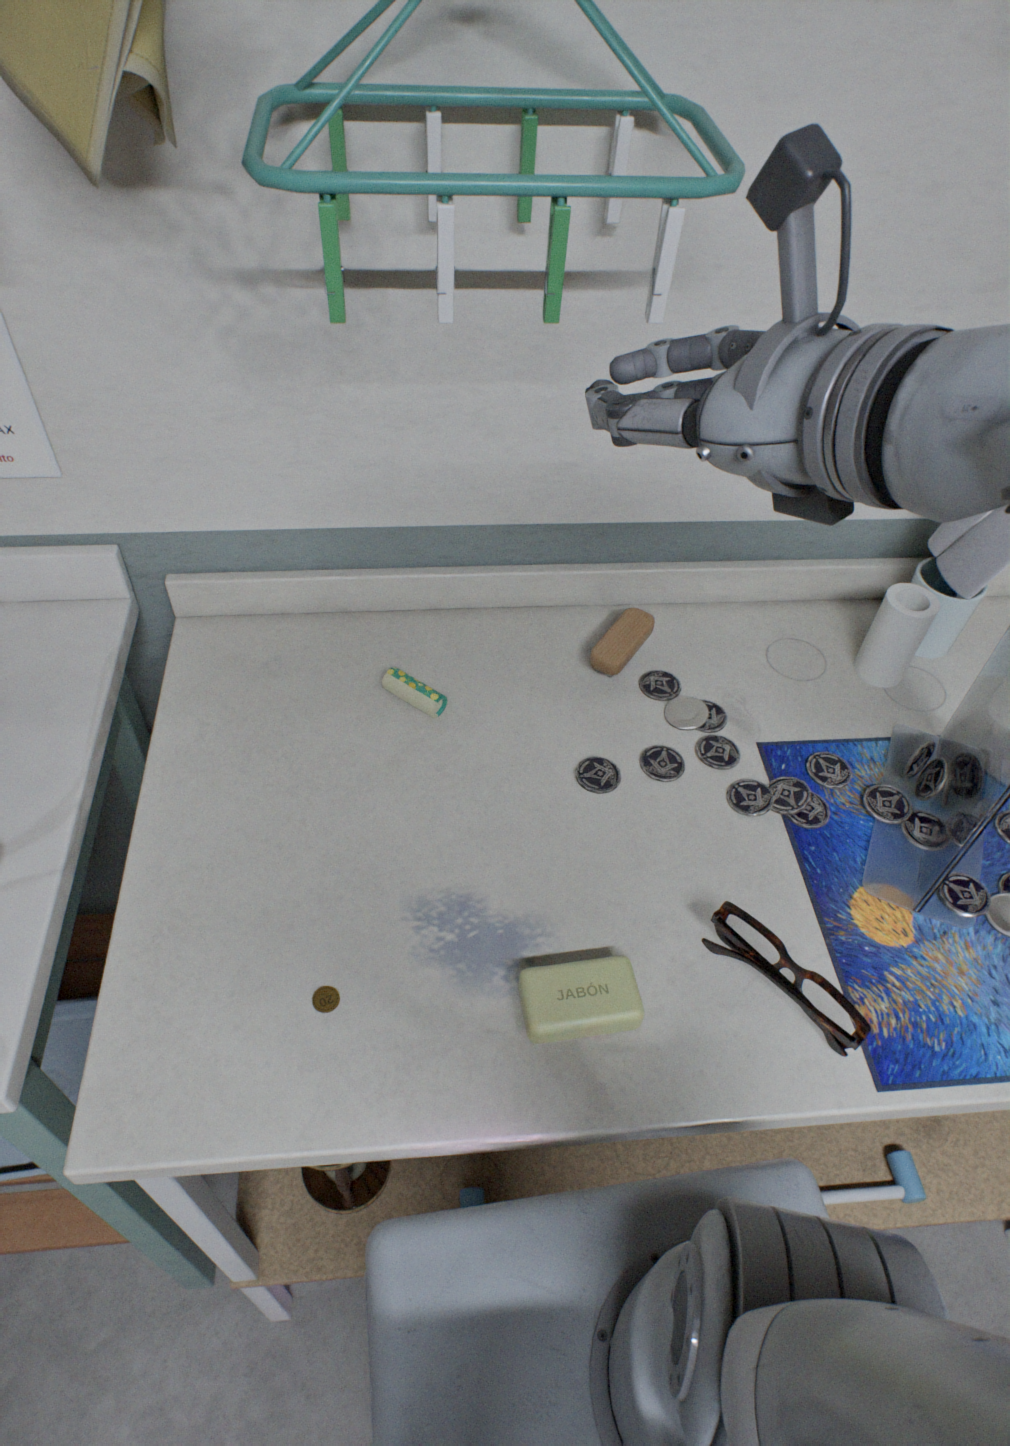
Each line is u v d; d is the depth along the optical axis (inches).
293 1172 45.23
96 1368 49.48
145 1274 52.37
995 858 32.77
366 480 35.66
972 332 10.78
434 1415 19.53
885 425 11.25
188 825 32.30
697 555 40.01
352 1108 26.26
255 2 24.18
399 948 29.59
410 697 35.78
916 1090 27.29
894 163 28.54
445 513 37.19
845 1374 10.18
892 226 29.98
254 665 37.50
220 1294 51.89
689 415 13.99
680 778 34.64
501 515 37.51
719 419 13.24
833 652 39.52
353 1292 52.24
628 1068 27.36
